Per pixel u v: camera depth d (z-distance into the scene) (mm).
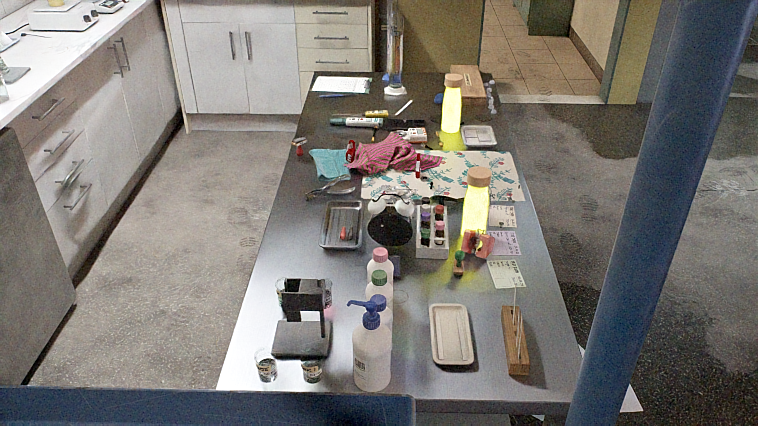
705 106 220
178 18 3536
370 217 1708
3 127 2166
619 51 4150
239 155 3735
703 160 235
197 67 3701
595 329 297
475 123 2194
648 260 260
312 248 1591
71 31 2864
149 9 3434
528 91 4546
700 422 2161
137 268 2849
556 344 1317
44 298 2377
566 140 3908
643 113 4240
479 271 1517
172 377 2320
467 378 1240
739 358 2406
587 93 4519
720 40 206
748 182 3493
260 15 3514
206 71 3714
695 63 213
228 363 1270
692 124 224
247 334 1338
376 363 1164
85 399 526
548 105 4344
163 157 3712
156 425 542
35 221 2309
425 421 1901
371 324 1132
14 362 2194
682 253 2953
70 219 2634
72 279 2779
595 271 2840
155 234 3067
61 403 530
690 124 224
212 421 539
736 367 2368
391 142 2026
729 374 2340
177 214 3213
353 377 1231
